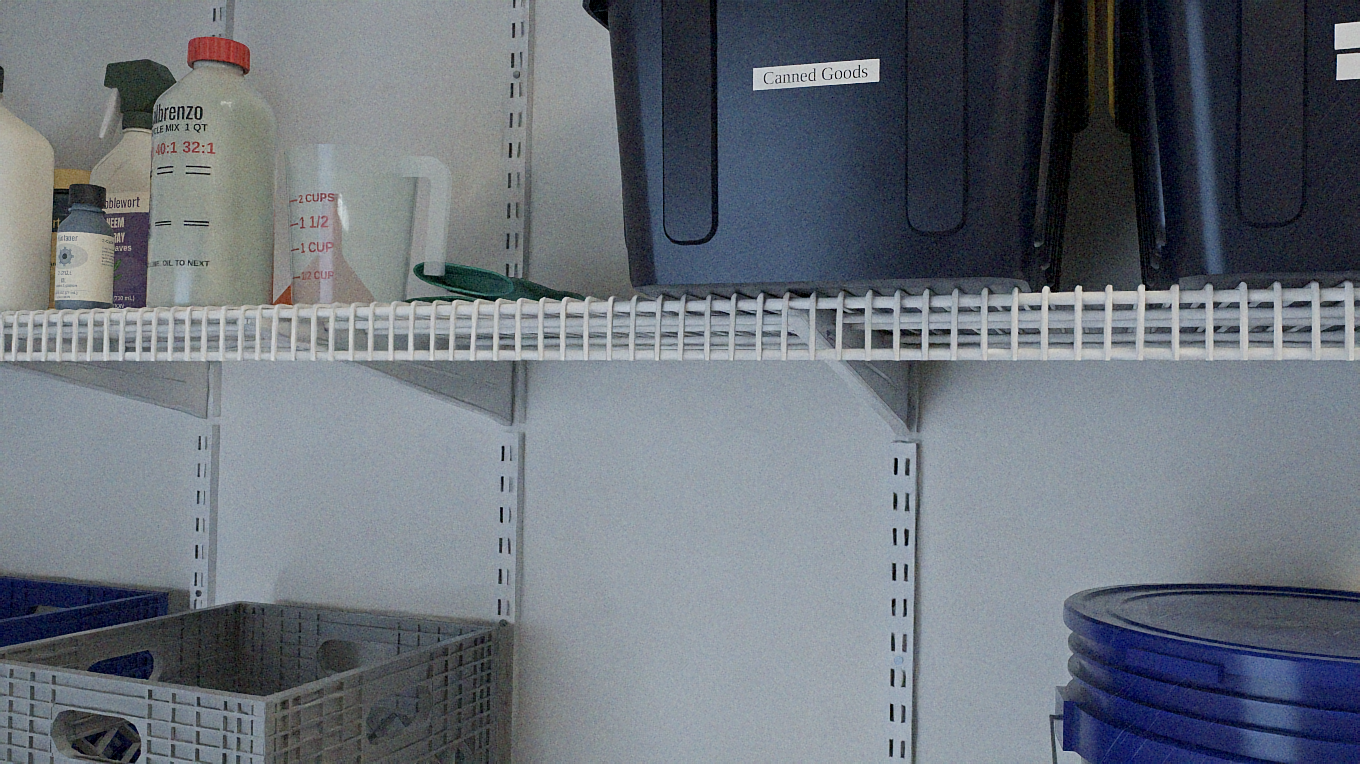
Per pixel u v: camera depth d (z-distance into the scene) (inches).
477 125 46.98
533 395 45.63
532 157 45.99
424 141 47.89
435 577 47.01
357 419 48.66
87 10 55.24
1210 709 24.04
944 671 39.47
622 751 43.74
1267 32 20.98
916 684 39.80
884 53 23.34
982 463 39.23
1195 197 21.85
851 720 40.58
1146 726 25.42
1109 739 26.06
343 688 34.70
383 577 47.93
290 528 49.77
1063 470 38.26
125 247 43.50
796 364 41.74
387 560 47.89
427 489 47.28
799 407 41.65
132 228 43.46
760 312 25.46
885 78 23.36
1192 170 21.85
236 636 47.48
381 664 36.61
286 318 32.80
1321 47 20.81
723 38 24.53
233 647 47.49
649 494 43.68
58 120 55.70
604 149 44.84
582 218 45.09
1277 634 25.80
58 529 54.81
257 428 50.60
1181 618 27.80
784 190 24.23
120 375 46.46
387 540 47.92
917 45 22.94
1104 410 37.85
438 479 47.11
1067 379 38.31
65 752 34.37
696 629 42.81
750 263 24.57
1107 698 26.79
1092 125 38.27
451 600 46.70
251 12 51.50
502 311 28.04
